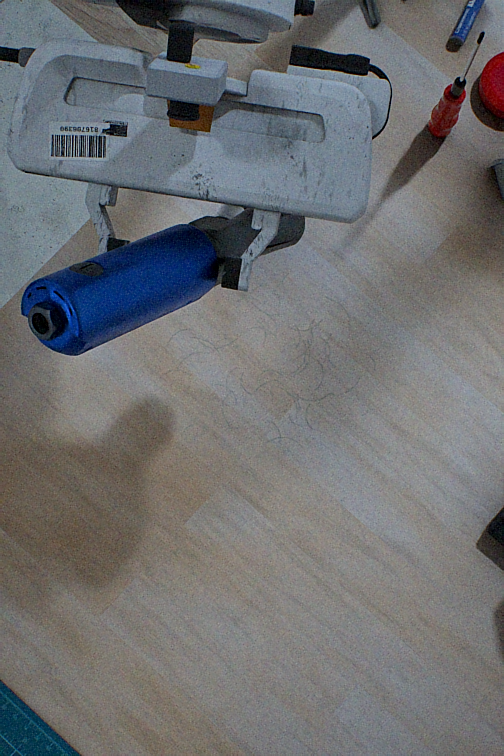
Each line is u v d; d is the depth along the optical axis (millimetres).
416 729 928
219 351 977
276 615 940
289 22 752
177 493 955
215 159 753
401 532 955
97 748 918
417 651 939
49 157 759
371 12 1028
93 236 991
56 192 1767
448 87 958
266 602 942
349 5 1036
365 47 1030
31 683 925
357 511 957
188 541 948
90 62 747
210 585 943
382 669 936
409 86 1024
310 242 996
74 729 920
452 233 1002
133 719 922
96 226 770
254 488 958
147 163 756
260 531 952
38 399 965
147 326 979
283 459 963
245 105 752
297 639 938
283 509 956
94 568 942
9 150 762
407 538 955
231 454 962
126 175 758
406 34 1033
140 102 757
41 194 1765
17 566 940
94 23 1833
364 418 971
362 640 939
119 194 998
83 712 922
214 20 734
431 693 934
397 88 1024
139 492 954
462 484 964
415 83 1025
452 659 939
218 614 939
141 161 756
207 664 932
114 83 757
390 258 996
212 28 781
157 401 968
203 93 685
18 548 943
